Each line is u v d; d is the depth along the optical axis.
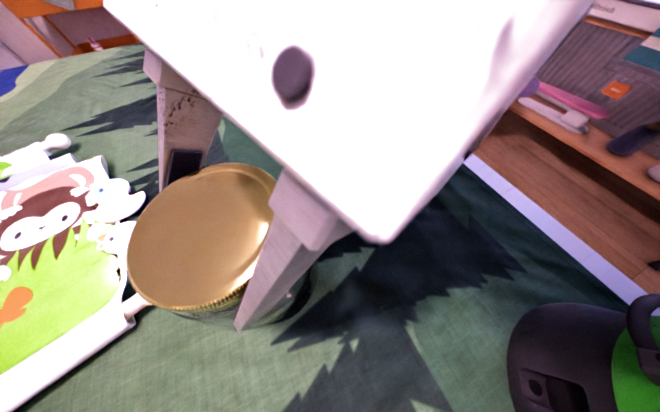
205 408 0.158
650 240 1.000
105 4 0.076
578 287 0.196
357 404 0.156
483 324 0.182
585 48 1.174
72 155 0.299
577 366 0.130
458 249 0.220
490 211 0.244
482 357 0.169
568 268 0.206
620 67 1.091
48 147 0.304
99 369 0.173
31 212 0.251
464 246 0.221
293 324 0.187
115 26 1.404
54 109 0.397
